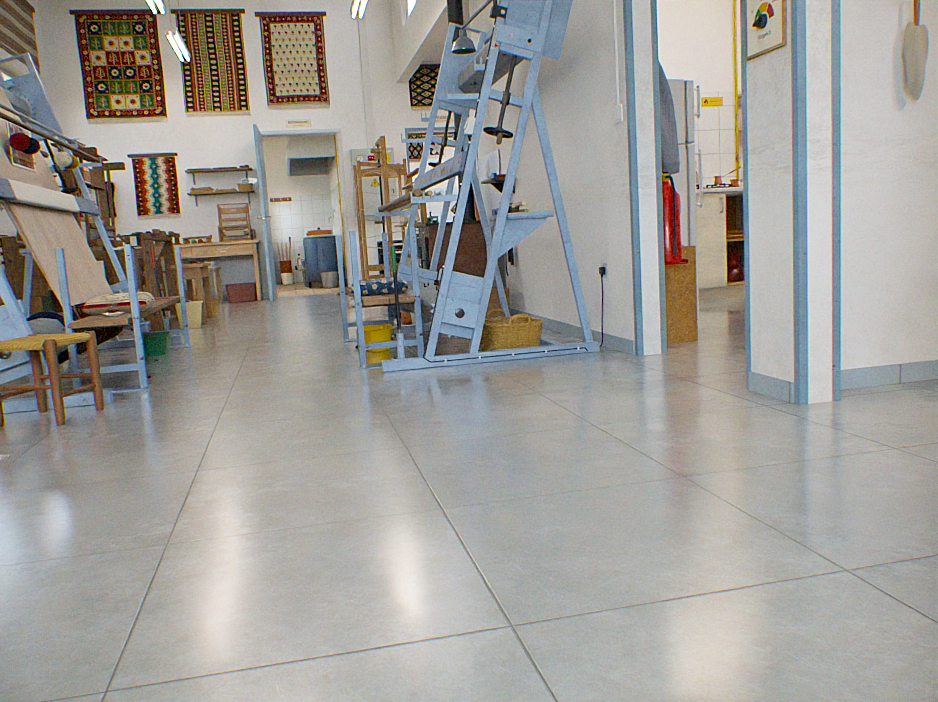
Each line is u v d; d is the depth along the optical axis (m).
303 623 1.330
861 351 2.865
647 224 3.835
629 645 1.194
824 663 1.112
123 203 10.277
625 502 1.821
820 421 2.432
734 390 2.960
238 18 10.296
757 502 1.767
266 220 9.891
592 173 4.266
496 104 5.999
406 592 1.424
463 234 6.141
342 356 4.544
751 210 2.839
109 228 7.465
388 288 4.244
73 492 2.174
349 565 1.560
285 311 8.166
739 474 1.971
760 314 2.843
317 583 1.485
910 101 2.786
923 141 2.816
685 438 2.336
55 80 9.940
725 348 3.964
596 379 3.353
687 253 4.199
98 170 7.701
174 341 5.817
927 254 2.874
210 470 2.312
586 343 4.098
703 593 1.347
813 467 1.989
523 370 3.690
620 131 3.867
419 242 6.393
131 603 1.448
